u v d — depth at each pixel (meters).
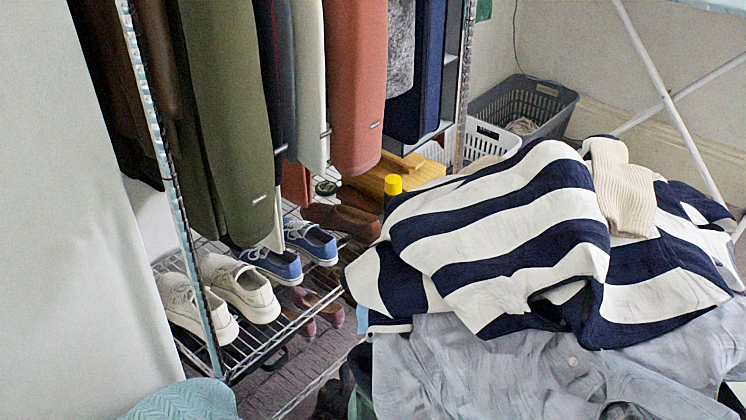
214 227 1.261
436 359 0.718
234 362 1.586
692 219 0.796
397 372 0.784
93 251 1.135
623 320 0.632
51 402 1.204
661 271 0.671
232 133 0.887
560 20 2.656
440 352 0.713
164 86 1.000
